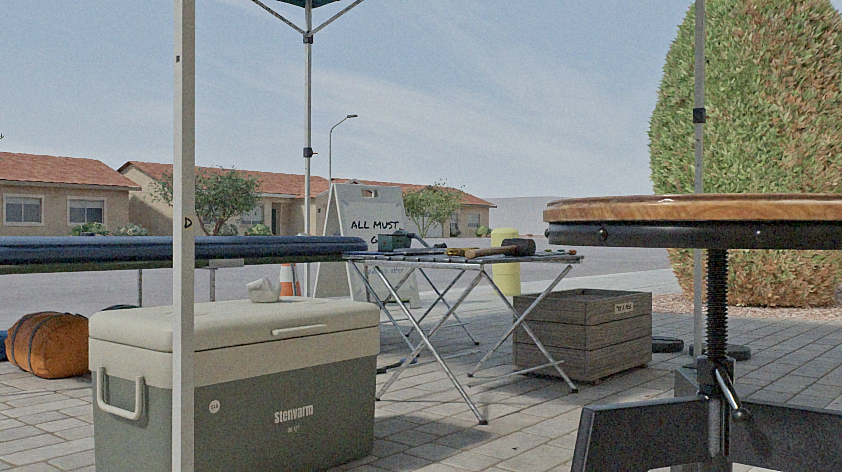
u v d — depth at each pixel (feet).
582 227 2.041
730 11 17.477
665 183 18.793
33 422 6.775
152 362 4.573
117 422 4.890
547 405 7.541
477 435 6.419
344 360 5.517
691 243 1.812
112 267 8.690
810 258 17.026
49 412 7.143
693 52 17.720
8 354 9.175
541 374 8.987
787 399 7.908
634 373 9.281
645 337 9.630
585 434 2.069
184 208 3.789
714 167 17.060
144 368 4.632
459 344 11.604
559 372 8.249
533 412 7.243
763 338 12.408
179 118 3.786
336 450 5.507
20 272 7.910
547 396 7.962
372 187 16.856
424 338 7.195
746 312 16.409
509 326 13.791
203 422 4.604
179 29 3.785
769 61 17.211
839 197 1.753
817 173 16.504
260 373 4.914
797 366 9.848
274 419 5.039
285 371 5.084
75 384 8.432
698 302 9.665
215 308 5.402
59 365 8.683
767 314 15.923
